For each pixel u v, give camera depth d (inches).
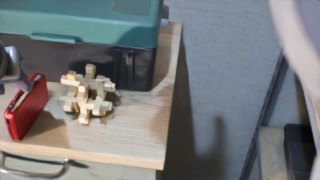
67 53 30.80
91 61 31.26
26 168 32.14
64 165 30.09
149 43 29.88
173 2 40.11
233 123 50.96
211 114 50.18
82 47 30.32
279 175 44.87
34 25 29.28
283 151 47.43
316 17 3.49
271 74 45.28
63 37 29.48
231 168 57.06
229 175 58.17
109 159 28.85
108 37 29.68
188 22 41.53
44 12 28.96
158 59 36.68
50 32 29.57
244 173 56.86
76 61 31.33
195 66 45.30
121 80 32.54
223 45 43.13
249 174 56.93
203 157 55.88
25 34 29.72
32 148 28.64
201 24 41.58
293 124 47.05
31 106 28.87
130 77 32.00
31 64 31.75
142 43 29.89
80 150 28.53
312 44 3.63
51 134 29.30
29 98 28.30
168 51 37.67
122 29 29.28
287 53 4.24
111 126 30.40
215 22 41.30
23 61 31.56
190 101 48.96
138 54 30.57
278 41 42.28
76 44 30.15
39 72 32.31
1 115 30.13
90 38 29.77
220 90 47.42
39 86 29.42
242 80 46.17
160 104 32.57
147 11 30.21
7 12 28.79
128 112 31.60
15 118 26.96
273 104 47.67
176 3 40.16
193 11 40.63
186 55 44.37
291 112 48.96
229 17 40.79
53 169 31.97
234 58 44.17
